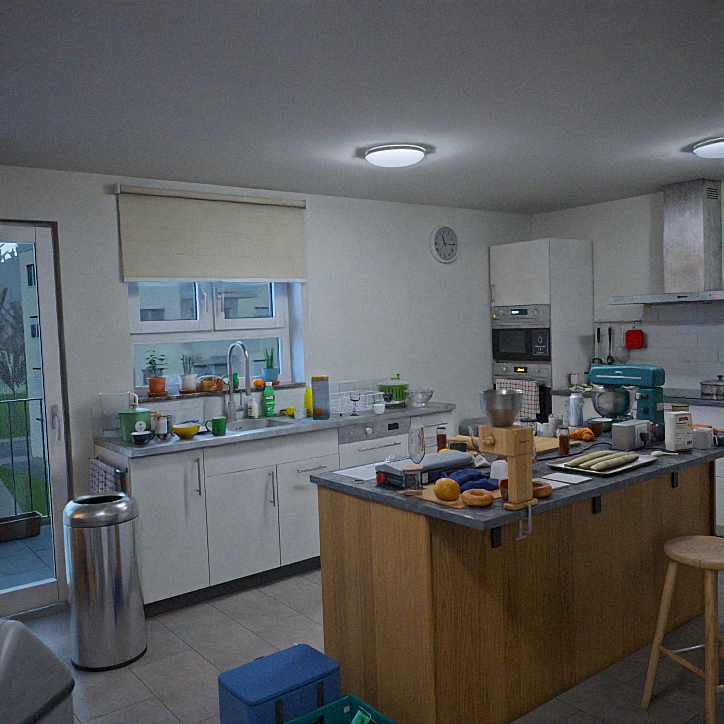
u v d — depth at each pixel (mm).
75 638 3168
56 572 3928
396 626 2460
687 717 2615
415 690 2401
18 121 2961
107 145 3398
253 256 4601
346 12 2040
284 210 4742
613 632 3023
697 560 2423
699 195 4871
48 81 2505
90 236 3985
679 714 2637
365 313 5197
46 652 1709
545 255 5516
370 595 2568
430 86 2719
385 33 2200
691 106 3124
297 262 4806
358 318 5159
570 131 3473
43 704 1689
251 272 4593
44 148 3408
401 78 2616
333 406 5032
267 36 2188
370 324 5228
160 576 3673
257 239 4617
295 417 4488
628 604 3089
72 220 3924
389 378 5341
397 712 2487
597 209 5802
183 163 3830
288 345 4998
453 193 5077
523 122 3278
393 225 5342
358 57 2391
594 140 3674
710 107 3151
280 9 2004
